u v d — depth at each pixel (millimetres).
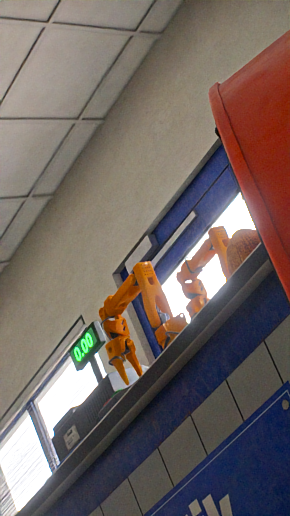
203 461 2017
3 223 5723
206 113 4837
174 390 2067
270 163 630
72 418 2722
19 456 6261
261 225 603
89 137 5468
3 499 6460
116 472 2224
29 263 5987
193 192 5019
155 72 5078
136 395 2083
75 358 2717
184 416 2051
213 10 4753
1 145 5064
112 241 5413
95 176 5481
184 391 2046
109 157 5385
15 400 6225
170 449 2090
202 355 2001
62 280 5761
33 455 6158
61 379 5877
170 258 5174
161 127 5074
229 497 1969
